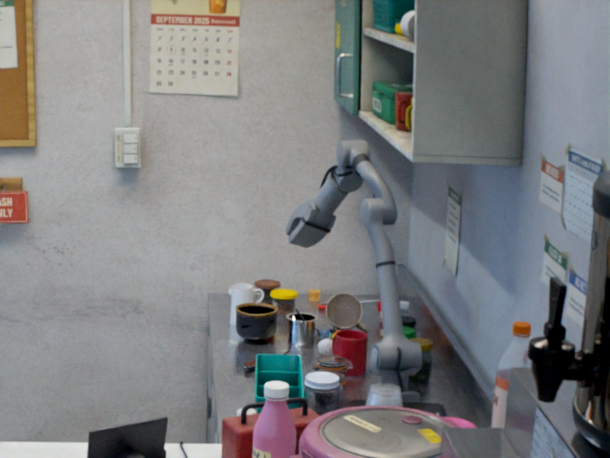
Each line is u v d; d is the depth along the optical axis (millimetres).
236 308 3143
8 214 3560
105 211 3579
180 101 3451
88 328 3710
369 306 3472
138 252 3618
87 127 3493
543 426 1199
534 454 1231
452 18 2216
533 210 2240
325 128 3453
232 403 2731
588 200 1902
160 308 3675
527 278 2294
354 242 3568
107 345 3726
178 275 3636
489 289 2601
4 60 3422
